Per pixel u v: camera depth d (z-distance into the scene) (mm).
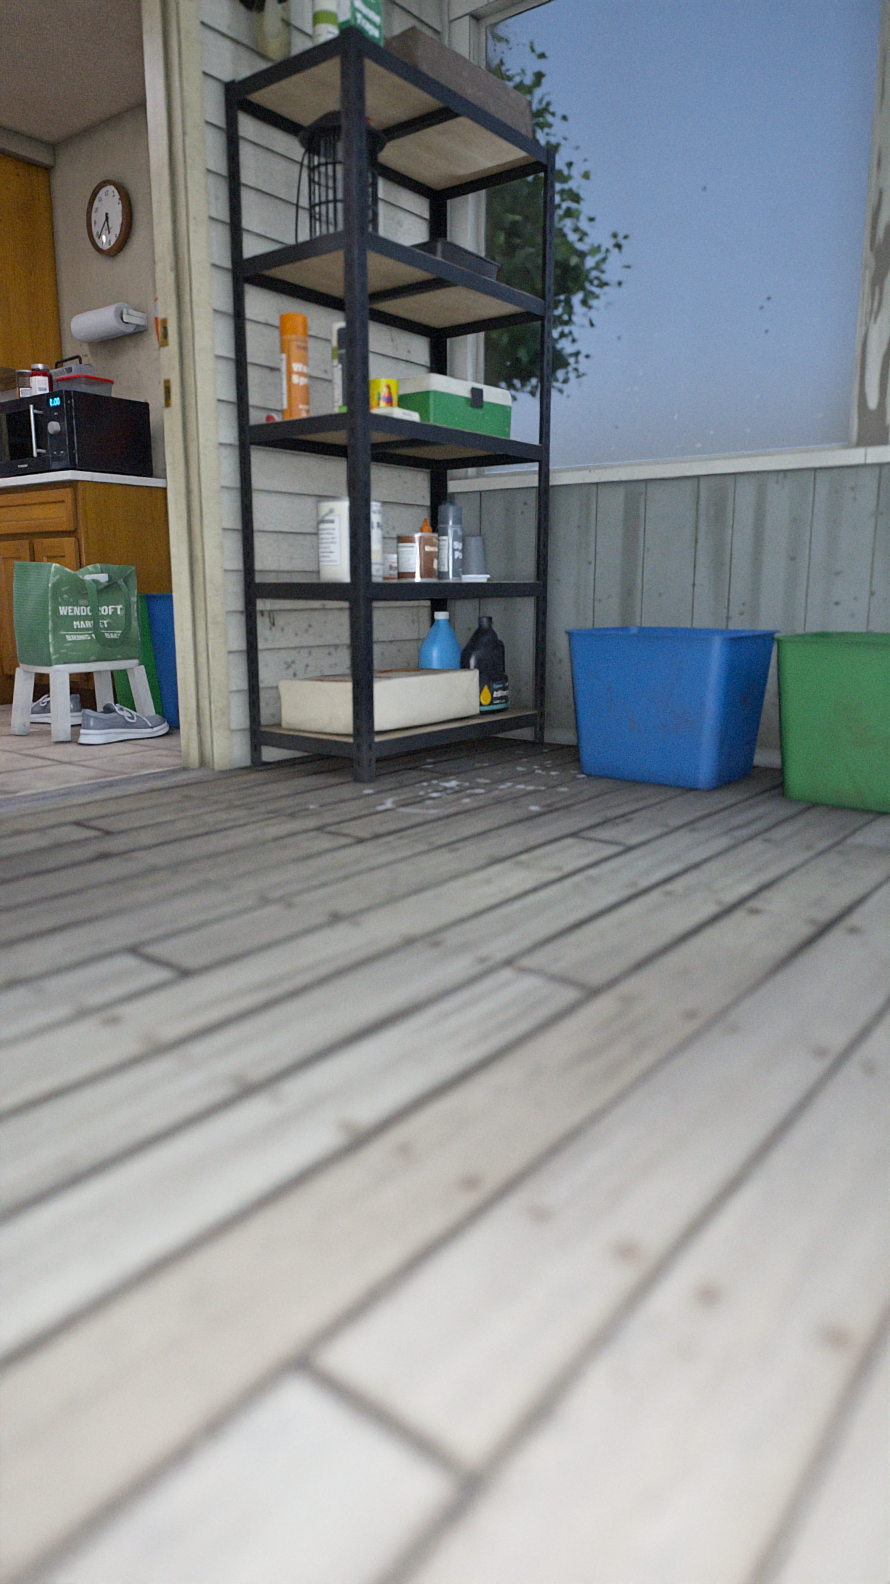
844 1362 624
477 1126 895
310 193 2358
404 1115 914
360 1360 626
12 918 1452
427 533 2581
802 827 1993
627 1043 1057
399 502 3012
